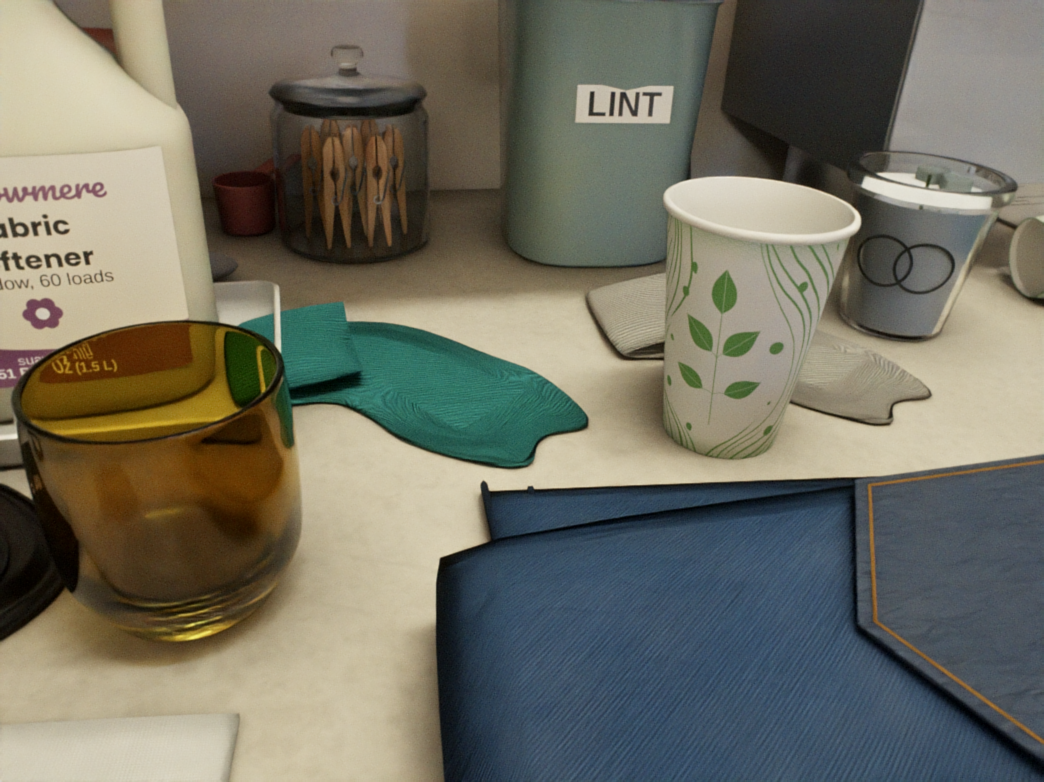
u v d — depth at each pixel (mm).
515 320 495
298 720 249
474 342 468
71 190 329
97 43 345
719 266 329
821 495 286
